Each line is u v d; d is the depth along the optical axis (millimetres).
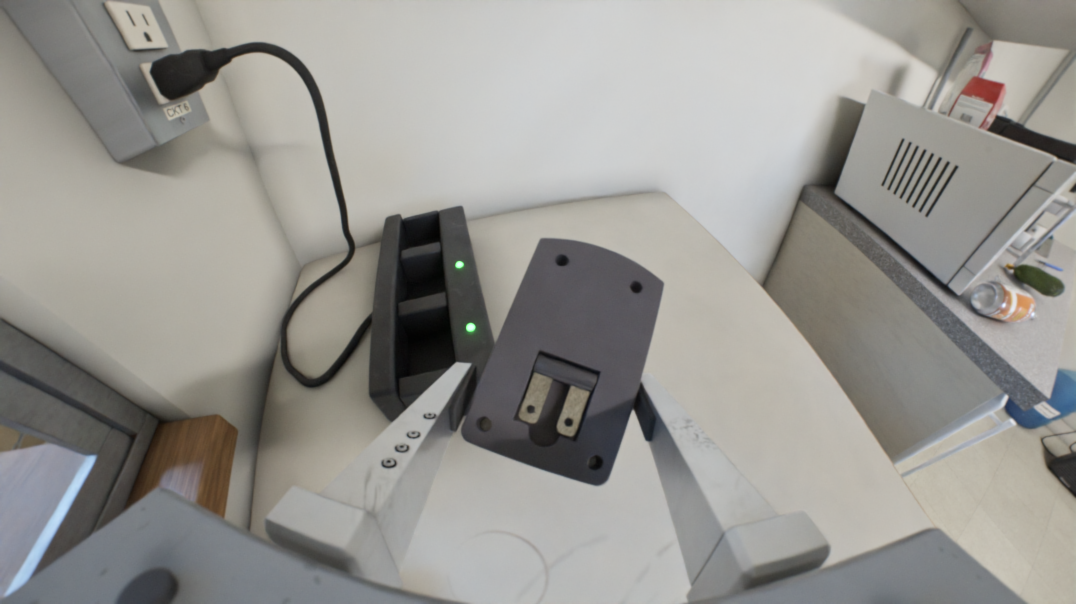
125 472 109
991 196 246
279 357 295
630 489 213
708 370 281
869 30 348
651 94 403
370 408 260
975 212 273
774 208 632
